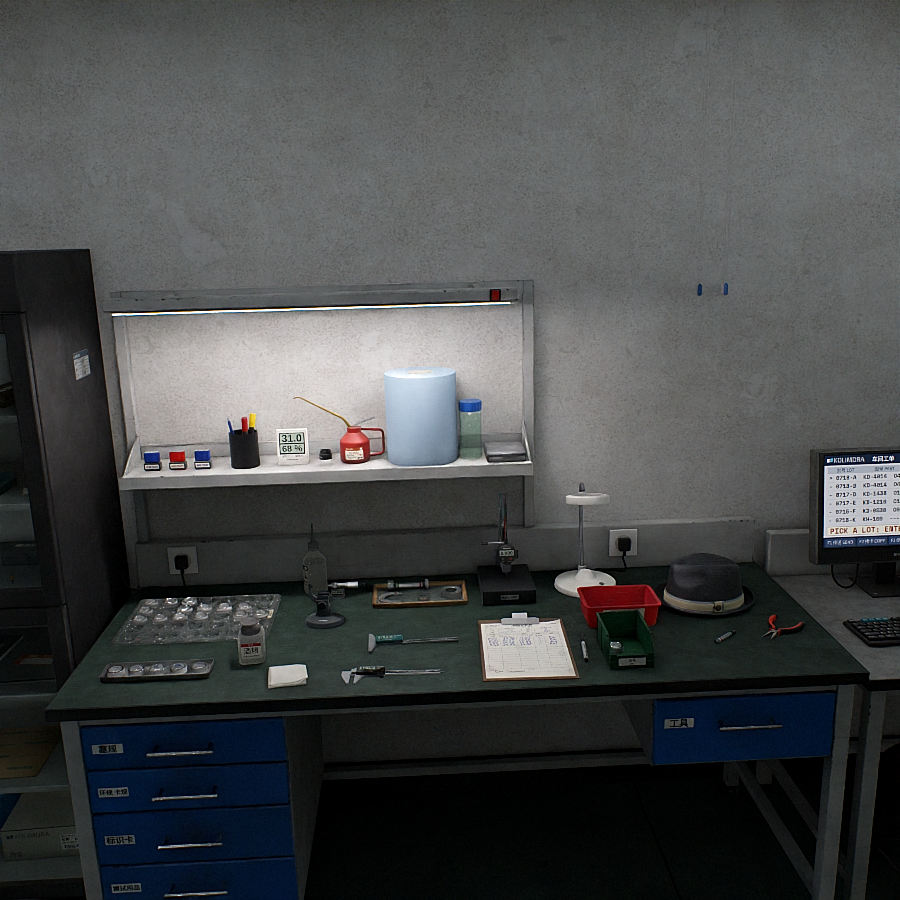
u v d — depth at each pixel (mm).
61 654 2248
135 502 2642
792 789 2711
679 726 2125
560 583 2596
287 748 2114
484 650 2234
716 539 2744
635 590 2453
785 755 2158
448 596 2540
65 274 2309
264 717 2082
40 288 2149
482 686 2067
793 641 2246
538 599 2538
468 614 2452
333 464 2524
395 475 2453
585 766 2899
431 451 2462
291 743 2178
